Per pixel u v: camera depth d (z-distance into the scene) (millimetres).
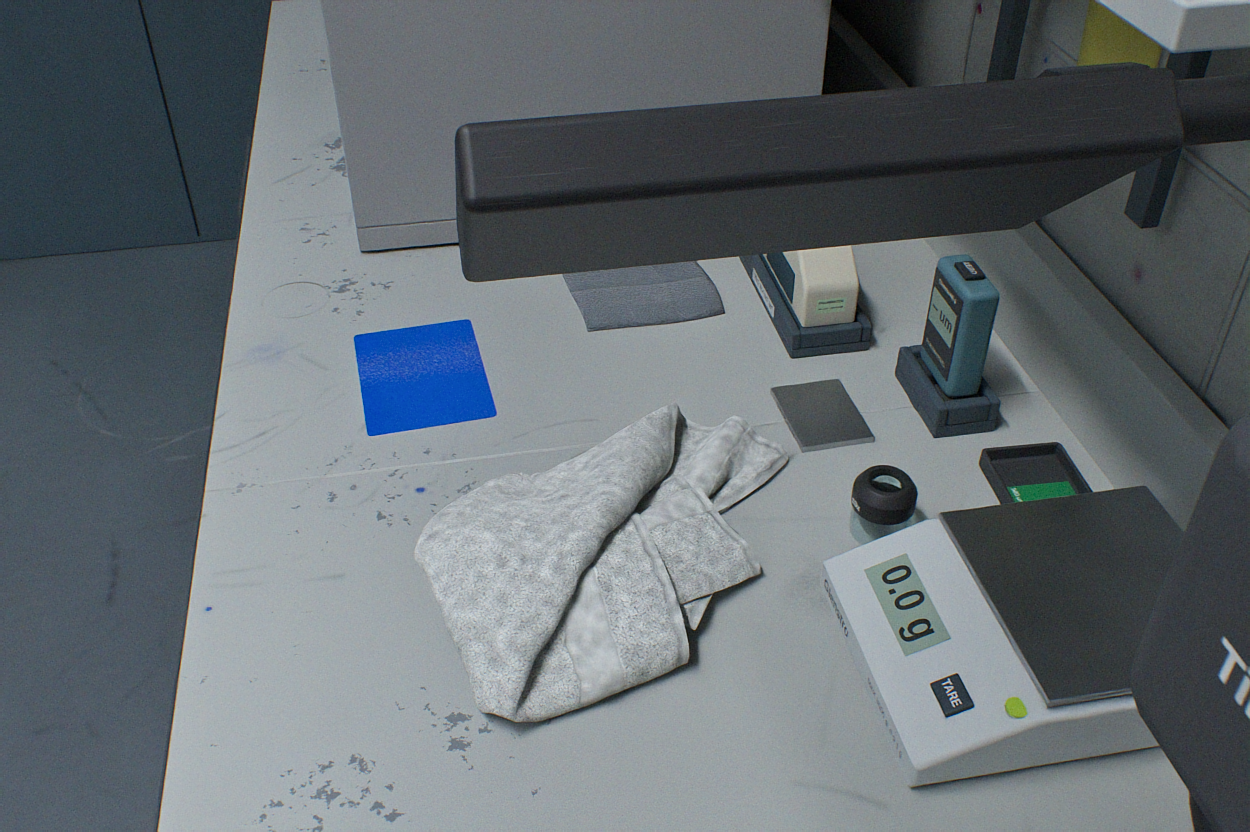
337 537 861
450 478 911
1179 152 812
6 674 1908
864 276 1140
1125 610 721
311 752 715
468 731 727
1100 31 923
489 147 302
